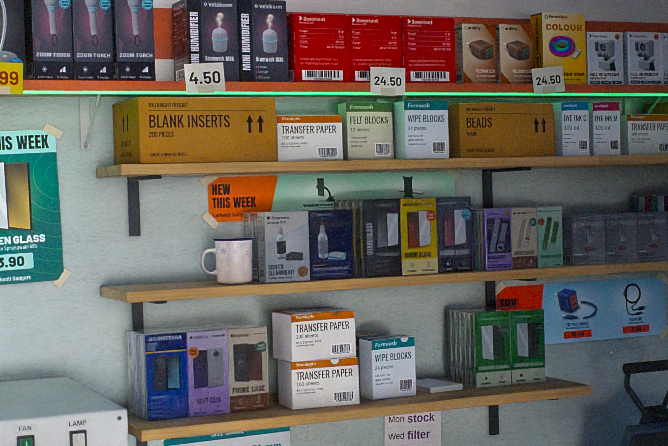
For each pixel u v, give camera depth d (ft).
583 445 10.999
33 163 9.171
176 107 8.897
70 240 9.286
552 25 10.251
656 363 10.226
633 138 10.540
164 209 9.556
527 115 10.026
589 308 11.005
